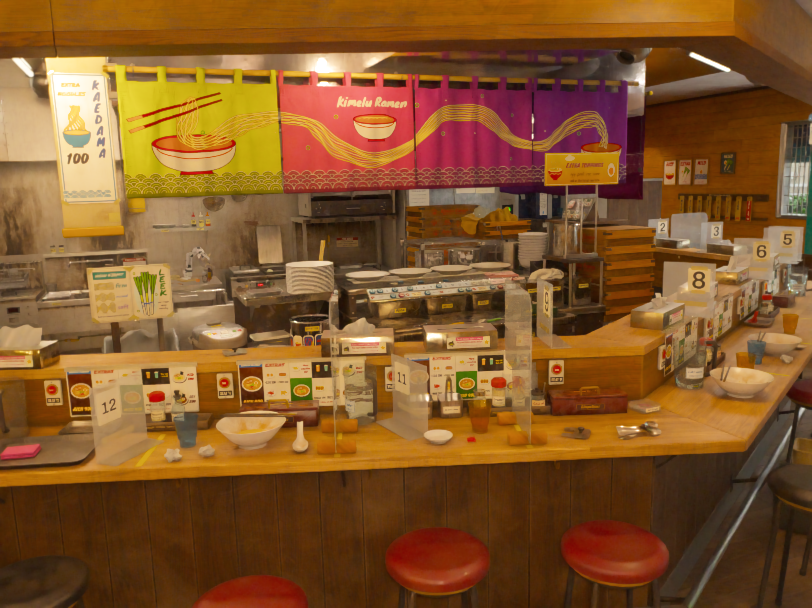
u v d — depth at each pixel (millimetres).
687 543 2908
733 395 2465
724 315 3313
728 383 2417
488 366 2400
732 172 7173
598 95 4171
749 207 6982
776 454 3632
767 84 3916
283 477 2371
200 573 2414
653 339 2505
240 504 2379
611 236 4274
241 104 3464
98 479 1979
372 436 2177
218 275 6988
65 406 2347
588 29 2458
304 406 2279
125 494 2350
